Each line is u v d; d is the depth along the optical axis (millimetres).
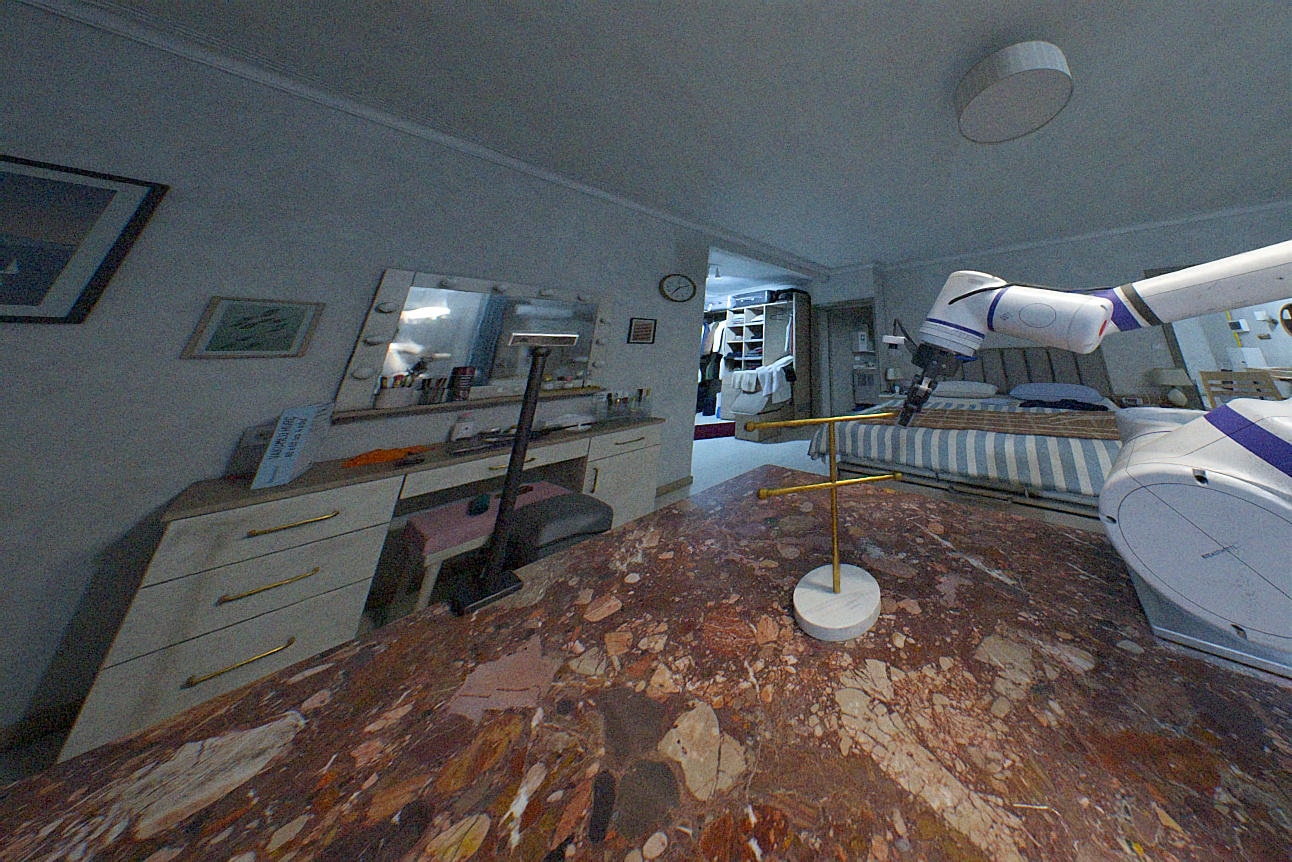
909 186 2320
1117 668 332
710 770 259
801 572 490
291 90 1311
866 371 5404
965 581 463
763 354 4603
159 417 1019
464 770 263
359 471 1099
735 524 634
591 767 263
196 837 229
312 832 230
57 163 969
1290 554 238
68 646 880
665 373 2397
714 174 2101
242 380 1134
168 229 1079
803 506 701
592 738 283
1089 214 2896
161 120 1101
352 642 387
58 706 861
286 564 926
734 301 5215
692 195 2369
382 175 1472
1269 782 244
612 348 2132
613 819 233
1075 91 1493
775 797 242
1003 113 1285
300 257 1268
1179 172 2224
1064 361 3137
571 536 1091
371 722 300
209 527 853
